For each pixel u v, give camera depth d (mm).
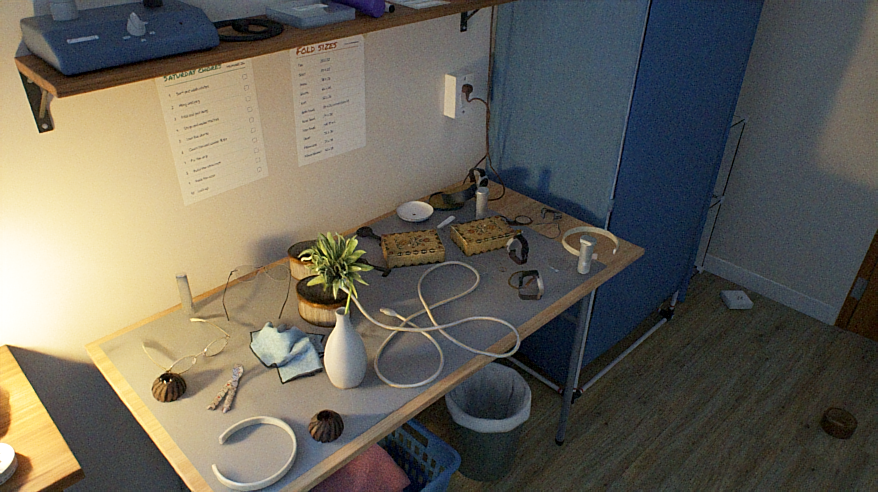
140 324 1392
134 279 1384
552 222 1790
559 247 1680
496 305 1467
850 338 2537
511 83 1883
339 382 1218
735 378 2337
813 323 2612
